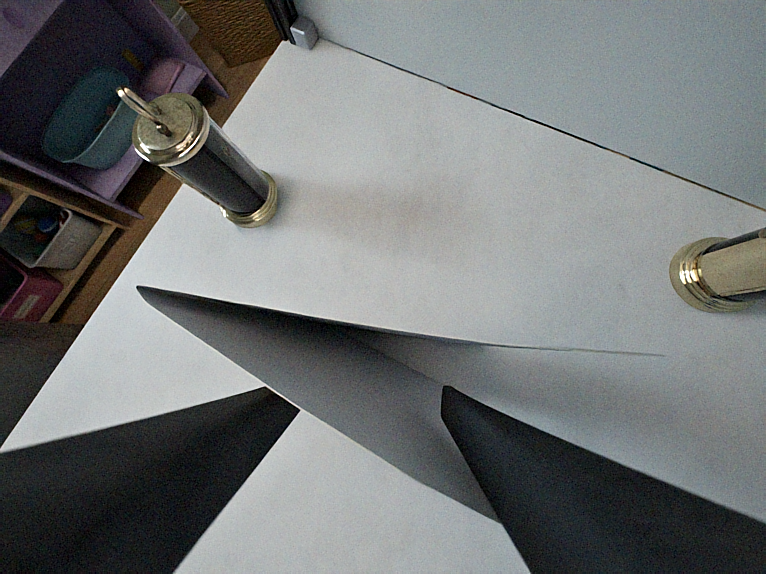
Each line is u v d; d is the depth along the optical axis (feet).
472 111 0.894
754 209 0.754
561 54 0.674
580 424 0.710
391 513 0.720
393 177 0.884
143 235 3.888
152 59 3.763
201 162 0.637
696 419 0.685
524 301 0.776
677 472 0.671
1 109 3.145
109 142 3.381
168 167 0.637
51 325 2.963
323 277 0.851
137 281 0.917
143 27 3.530
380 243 0.850
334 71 0.978
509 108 0.873
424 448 0.262
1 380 2.010
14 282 3.613
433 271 0.818
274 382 0.234
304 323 0.592
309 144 0.937
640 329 0.733
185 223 0.935
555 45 0.664
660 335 0.726
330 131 0.937
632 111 0.705
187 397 0.831
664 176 0.795
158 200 3.962
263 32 3.871
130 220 3.954
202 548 0.754
